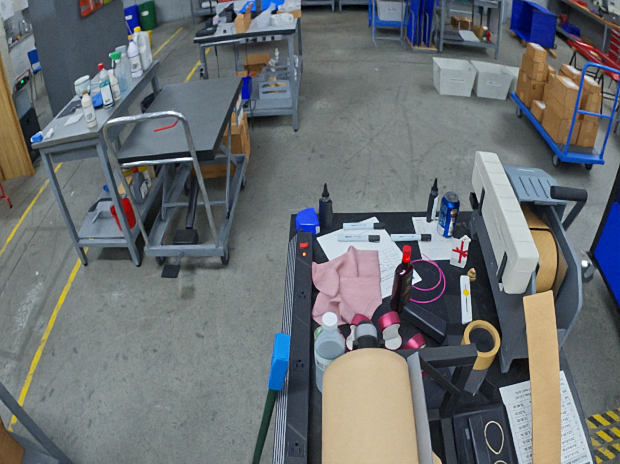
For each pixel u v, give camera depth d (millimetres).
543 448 626
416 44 5192
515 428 738
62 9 3582
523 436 719
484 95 4081
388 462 455
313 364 919
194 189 2471
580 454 647
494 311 980
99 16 4479
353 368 564
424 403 537
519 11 6123
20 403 1678
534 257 684
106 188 2714
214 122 2099
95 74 4579
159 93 2520
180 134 2035
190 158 1829
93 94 2290
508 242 742
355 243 1202
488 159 927
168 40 6585
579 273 707
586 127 2823
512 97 3730
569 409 736
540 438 632
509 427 729
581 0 6098
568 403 748
